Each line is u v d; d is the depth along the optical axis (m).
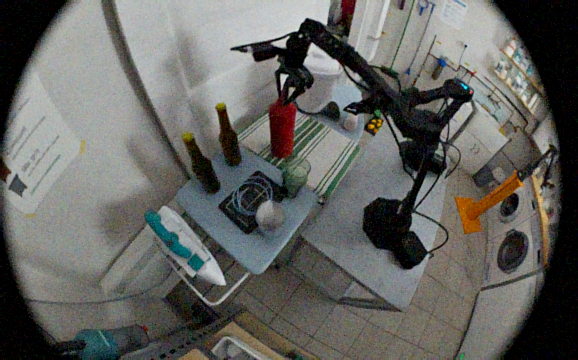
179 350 0.234
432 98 0.481
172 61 0.383
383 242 0.577
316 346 0.965
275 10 0.522
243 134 0.694
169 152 0.624
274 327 1.039
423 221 0.626
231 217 0.527
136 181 0.549
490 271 1.003
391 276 0.522
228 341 0.597
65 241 0.330
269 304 1.125
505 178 1.531
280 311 1.101
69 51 0.152
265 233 0.466
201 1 0.315
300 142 0.685
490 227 1.325
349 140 0.704
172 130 0.527
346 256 0.562
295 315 1.088
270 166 0.627
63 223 0.314
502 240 1.018
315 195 0.576
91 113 0.297
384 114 0.351
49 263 0.263
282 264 1.277
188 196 0.558
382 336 0.968
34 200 0.198
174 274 0.916
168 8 0.269
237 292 1.157
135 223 0.625
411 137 0.314
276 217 0.429
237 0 0.388
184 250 0.379
